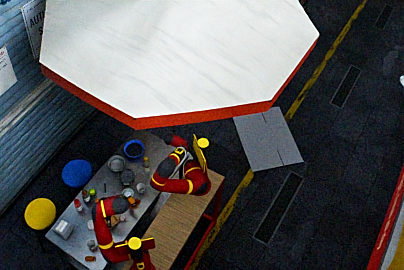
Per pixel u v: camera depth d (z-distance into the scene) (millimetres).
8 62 2912
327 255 4385
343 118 5605
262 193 4642
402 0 7968
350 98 5866
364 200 4911
